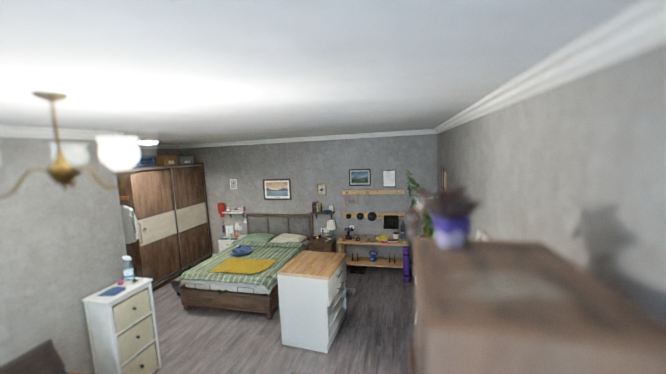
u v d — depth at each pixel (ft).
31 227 7.775
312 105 6.321
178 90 4.353
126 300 9.292
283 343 11.514
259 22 2.248
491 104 6.329
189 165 19.627
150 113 6.365
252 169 20.135
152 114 6.517
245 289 13.483
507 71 4.146
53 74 3.298
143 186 16.274
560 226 3.914
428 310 2.085
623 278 2.806
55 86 3.807
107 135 9.666
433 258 3.028
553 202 4.085
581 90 3.408
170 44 2.596
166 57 2.922
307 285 10.818
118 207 10.162
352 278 17.189
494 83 4.925
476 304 2.116
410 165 17.486
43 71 3.176
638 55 2.583
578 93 3.466
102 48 2.614
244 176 20.358
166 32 2.347
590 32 2.788
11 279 7.361
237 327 12.817
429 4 2.092
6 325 7.254
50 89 3.946
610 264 2.979
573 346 1.661
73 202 8.776
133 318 9.521
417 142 17.223
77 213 8.879
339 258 12.276
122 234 10.289
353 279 17.049
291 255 16.077
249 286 13.406
